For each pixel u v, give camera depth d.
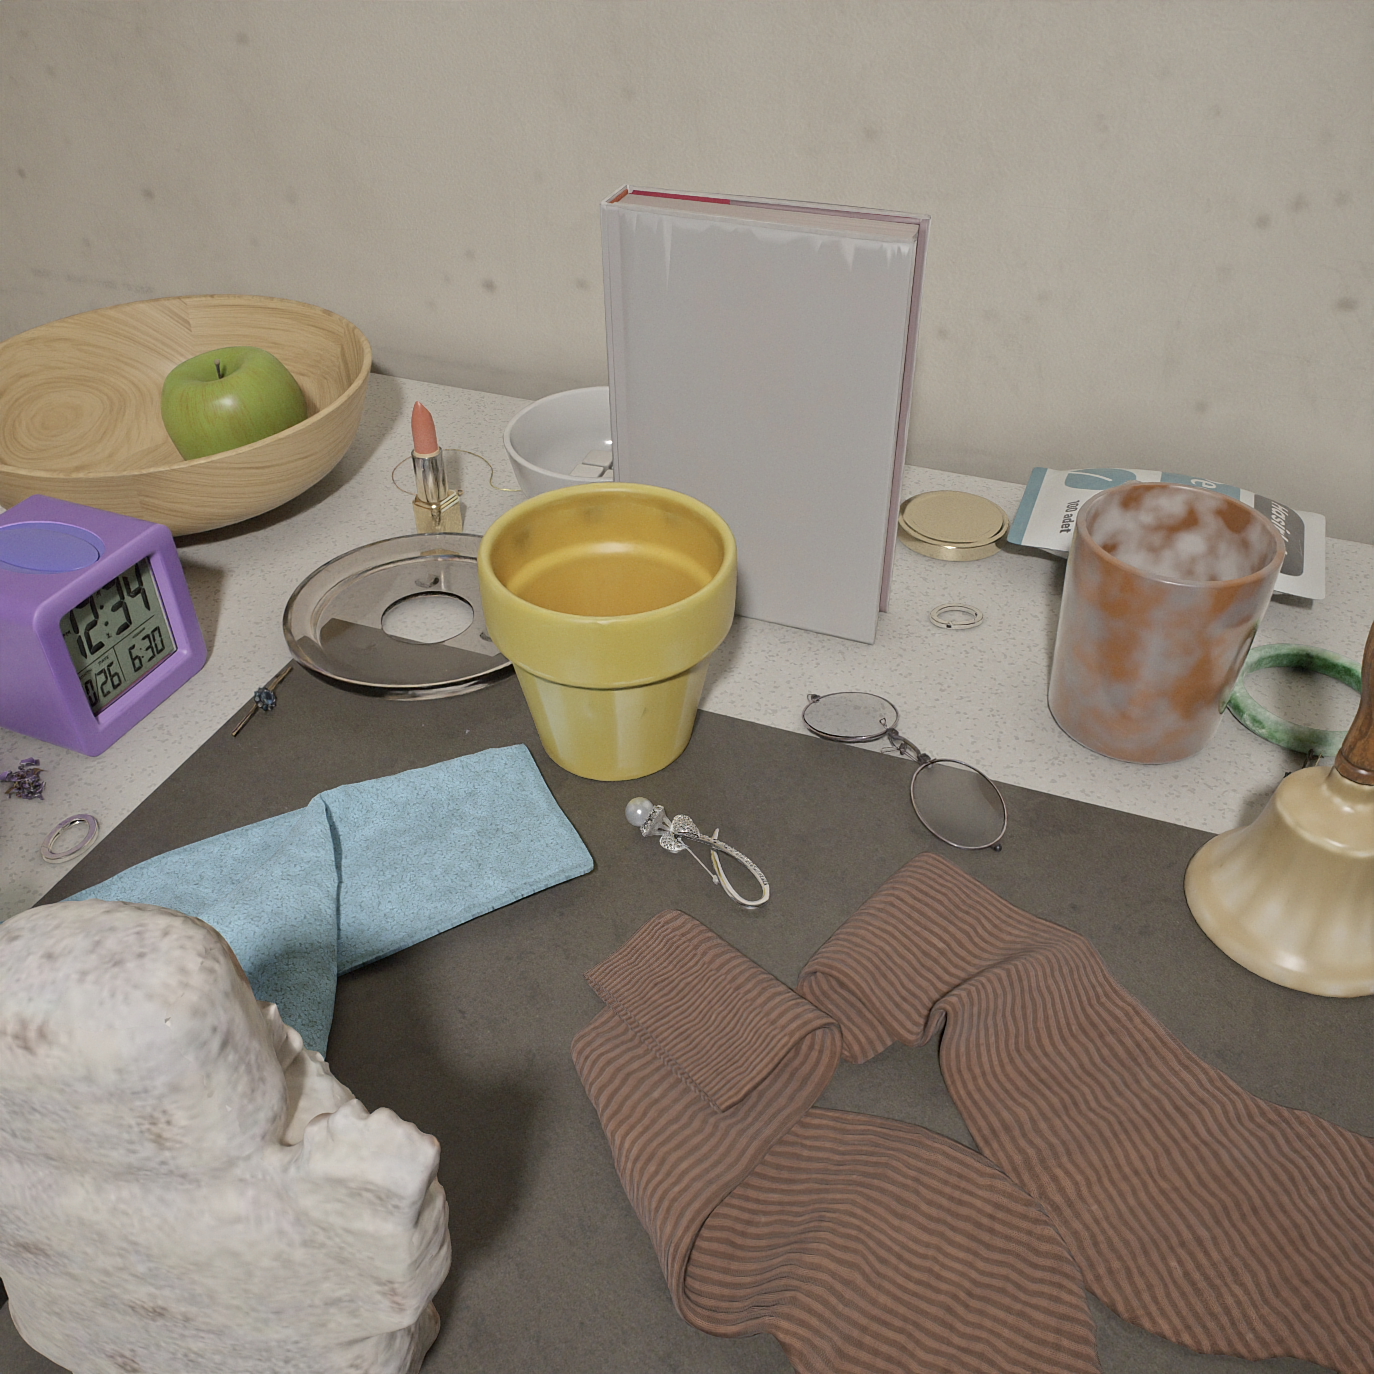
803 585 0.606
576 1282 0.369
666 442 0.587
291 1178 0.248
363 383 0.688
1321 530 0.650
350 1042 0.435
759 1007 0.420
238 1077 0.246
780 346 0.536
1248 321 0.657
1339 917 0.440
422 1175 0.242
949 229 0.686
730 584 0.492
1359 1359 0.342
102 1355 0.296
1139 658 0.505
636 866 0.498
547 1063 0.428
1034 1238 0.372
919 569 0.664
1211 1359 0.350
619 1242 0.378
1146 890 0.486
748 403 0.558
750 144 0.699
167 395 0.683
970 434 0.750
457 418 0.806
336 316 0.755
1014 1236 0.374
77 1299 0.280
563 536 0.546
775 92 0.678
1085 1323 0.354
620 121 0.718
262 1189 0.253
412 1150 0.242
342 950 0.461
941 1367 0.346
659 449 0.591
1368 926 0.442
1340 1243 0.368
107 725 0.553
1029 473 0.751
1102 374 0.701
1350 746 0.424
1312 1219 0.374
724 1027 0.421
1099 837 0.508
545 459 0.717
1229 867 0.469
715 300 0.535
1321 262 0.628
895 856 0.501
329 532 0.700
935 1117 0.410
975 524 0.680
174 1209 0.253
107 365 0.774
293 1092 0.272
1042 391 0.719
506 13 0.706
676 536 0.541
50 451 0.734
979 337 0.714
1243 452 0.697
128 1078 0.230
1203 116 0.610
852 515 0.573
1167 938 0.467
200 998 0.237
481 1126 0.409
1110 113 0.624
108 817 0.525
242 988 0.254
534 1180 0.394
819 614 0.613
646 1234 0.380
